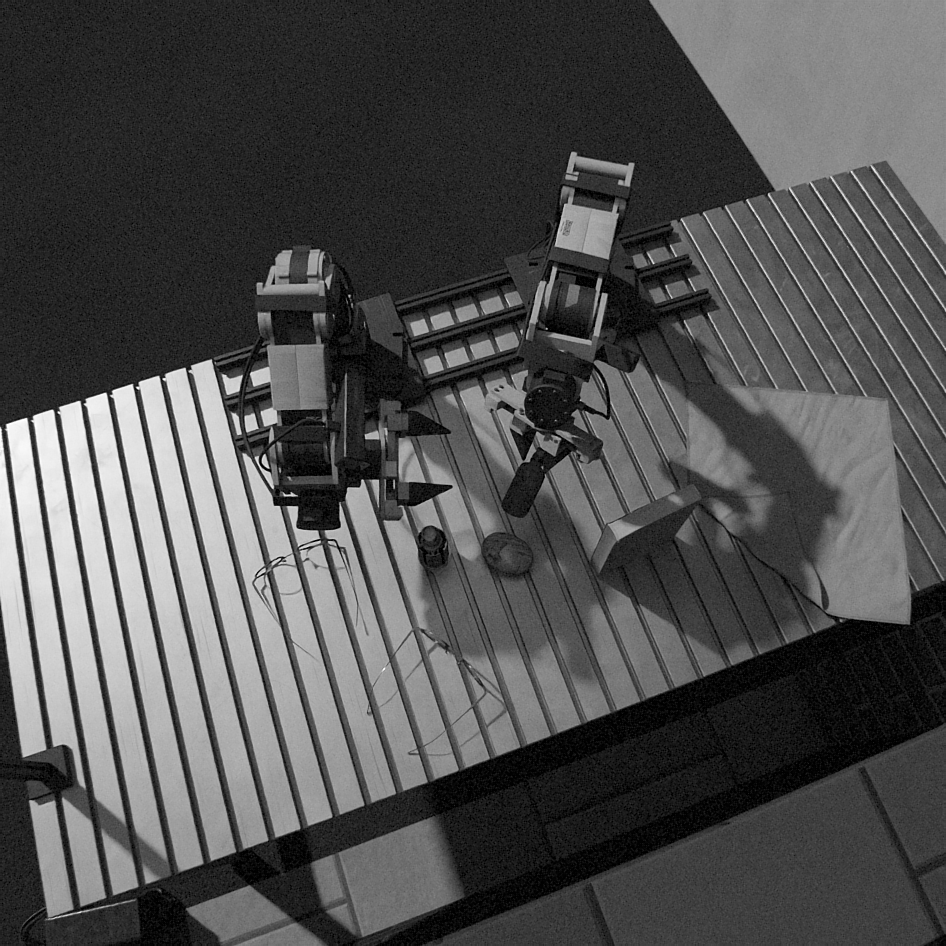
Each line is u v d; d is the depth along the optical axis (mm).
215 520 1226
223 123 2557
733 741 1831
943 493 1241
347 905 1704
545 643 1155
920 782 1171
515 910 1126
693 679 1134
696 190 2445
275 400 937
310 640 1157
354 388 938
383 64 2654
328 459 956
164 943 1676
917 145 1830
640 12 2752
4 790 1793
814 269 1405
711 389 1309
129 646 1165
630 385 1318
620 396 1306
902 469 1256
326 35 2710
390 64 2654
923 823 1149
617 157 2495
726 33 2404
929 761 1182
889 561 1198
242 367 1329
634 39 2699
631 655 1148
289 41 2700
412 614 1183
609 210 941
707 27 2490
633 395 1320
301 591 1184
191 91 2613
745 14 2281
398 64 2654
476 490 1244
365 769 1090
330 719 1115
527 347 905
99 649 1163
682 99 2592
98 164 2496
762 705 1861
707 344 1343
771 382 1322
